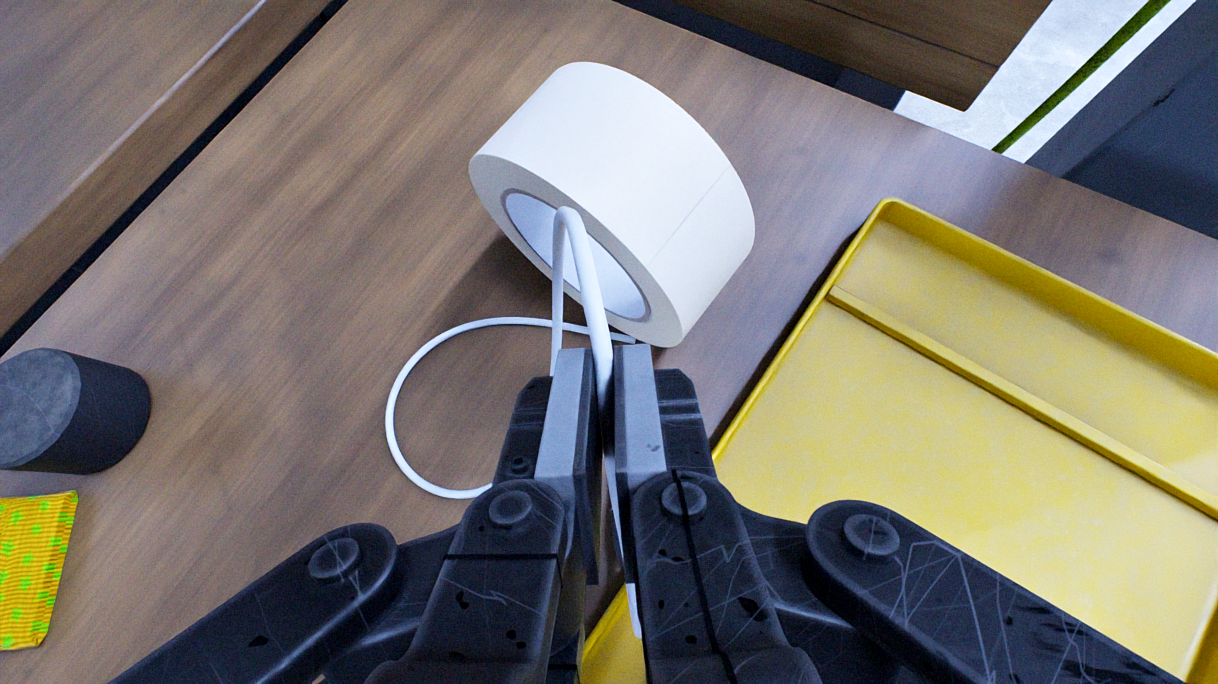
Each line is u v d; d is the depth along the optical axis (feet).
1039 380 0.783
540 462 0.225
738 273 0.897
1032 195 0.889
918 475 0.758
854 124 0.969
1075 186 0.886
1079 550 0.708
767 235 0.915
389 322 0.935
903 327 0.806
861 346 0.826
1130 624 0.676
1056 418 0.743
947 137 0.940
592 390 0.286
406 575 0.192
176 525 0.856
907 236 0.873
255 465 0.875
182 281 1.008
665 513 0.188
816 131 0.972
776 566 0.184
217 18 1.238
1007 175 0.905
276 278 0.989
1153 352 0.765
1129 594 0.687
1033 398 0.754
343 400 0.896
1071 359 0.788
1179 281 0.818
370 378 0.904
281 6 1.283
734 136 0.987
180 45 1.221
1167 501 0.716
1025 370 0.790
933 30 0.984
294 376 0.920
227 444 0.892
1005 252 0.787
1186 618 0.672
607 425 0.317
